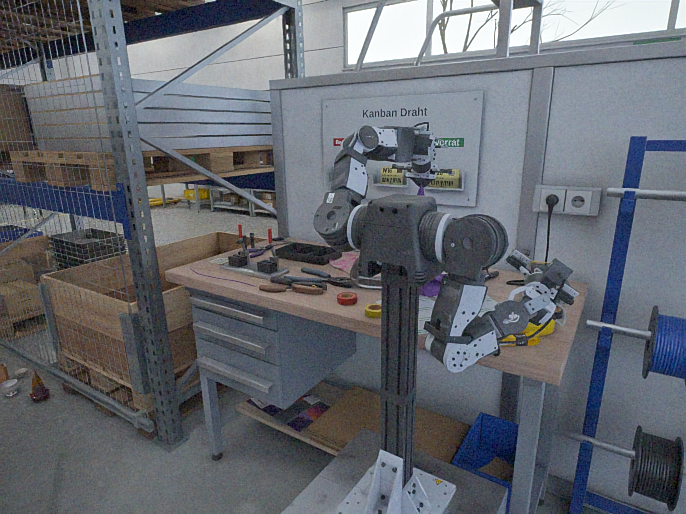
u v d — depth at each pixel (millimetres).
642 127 1285
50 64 3722
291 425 1806
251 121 2366
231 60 7461
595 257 1437
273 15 2173
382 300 929
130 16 2869
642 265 1371
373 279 1396
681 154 1252
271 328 1453
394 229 835
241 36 2023
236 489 1743
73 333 2195
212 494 1721
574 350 1547
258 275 1540
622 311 1433
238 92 2264
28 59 3830
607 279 1318
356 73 1726
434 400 1922
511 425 1544
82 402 2324
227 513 1634
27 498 1714
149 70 8664
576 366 1556
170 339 2042
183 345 2111
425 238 817
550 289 944
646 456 1188
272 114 2003
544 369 943
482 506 1080
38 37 3507
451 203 1641
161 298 1826
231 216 7427
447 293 822
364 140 1007
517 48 5112
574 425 1613
